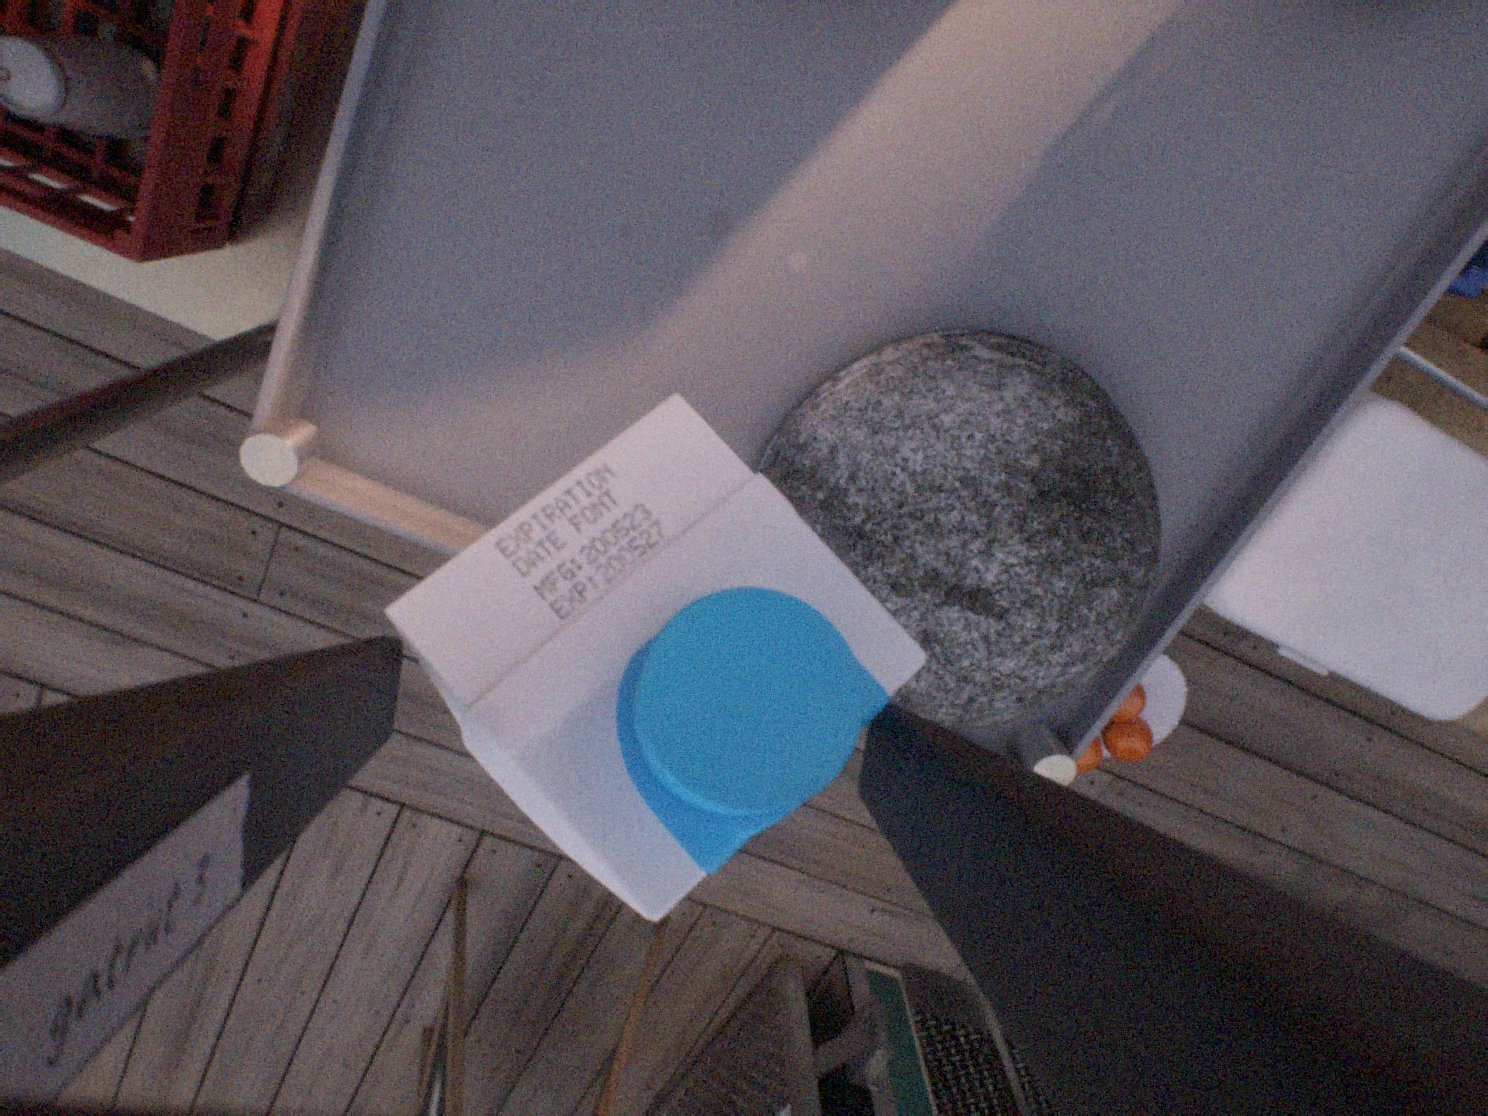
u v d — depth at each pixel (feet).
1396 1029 0.164
